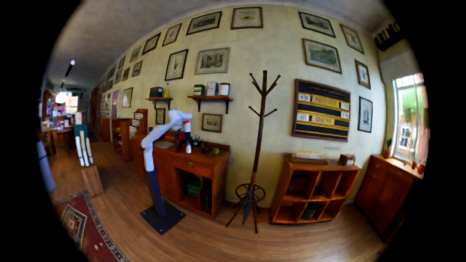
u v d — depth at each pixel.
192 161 1.084
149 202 1.117
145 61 1.869
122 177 1.367
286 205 1.295
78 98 2.946
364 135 0.913
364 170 0.904
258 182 1.412
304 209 0.915
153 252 0.422
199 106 1.535
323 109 1.107
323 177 1.124
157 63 1.746
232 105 1.422
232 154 1.474
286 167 1.123
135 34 1.623
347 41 0.798
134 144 1.403
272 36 1.190
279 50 1.195
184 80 1.585
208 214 1.118
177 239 0.706
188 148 1.183
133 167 1.846
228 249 0.699
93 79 3.220
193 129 1.598
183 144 1.486
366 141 0.899
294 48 1.134
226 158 1.419
